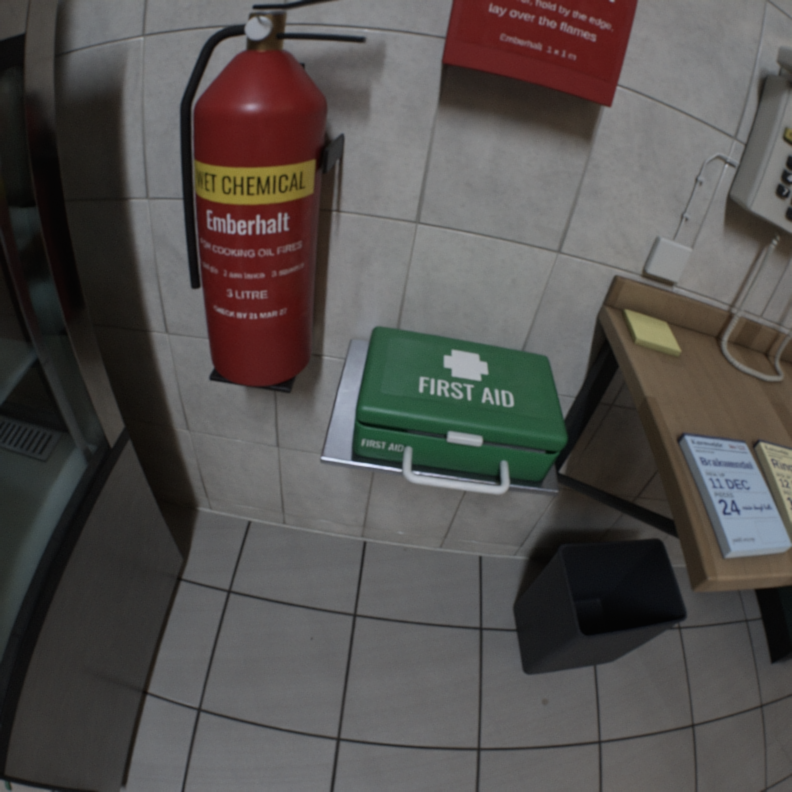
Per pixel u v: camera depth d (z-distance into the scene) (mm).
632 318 612
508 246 615
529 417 539
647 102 443
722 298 617
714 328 640
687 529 380
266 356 583
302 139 416
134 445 998
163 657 854
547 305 672
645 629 753
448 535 1126
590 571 974
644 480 935
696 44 368
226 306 528
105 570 633
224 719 786
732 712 845
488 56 385
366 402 519
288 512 1115
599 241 590
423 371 570
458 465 566
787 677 899
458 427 522
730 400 529
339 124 515
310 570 1082
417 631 1007
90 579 585
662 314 638
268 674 880
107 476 631
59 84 443
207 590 996
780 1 257
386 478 987
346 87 480
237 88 365
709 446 433
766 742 751
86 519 573
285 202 453
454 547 1165
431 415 520
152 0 377
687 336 631
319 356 777
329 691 876
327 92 485
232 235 462
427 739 821
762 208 449
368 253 641
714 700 881
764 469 435
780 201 434
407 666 941
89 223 614
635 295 623
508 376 588
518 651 991
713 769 726
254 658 901
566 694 914
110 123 501
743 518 365
